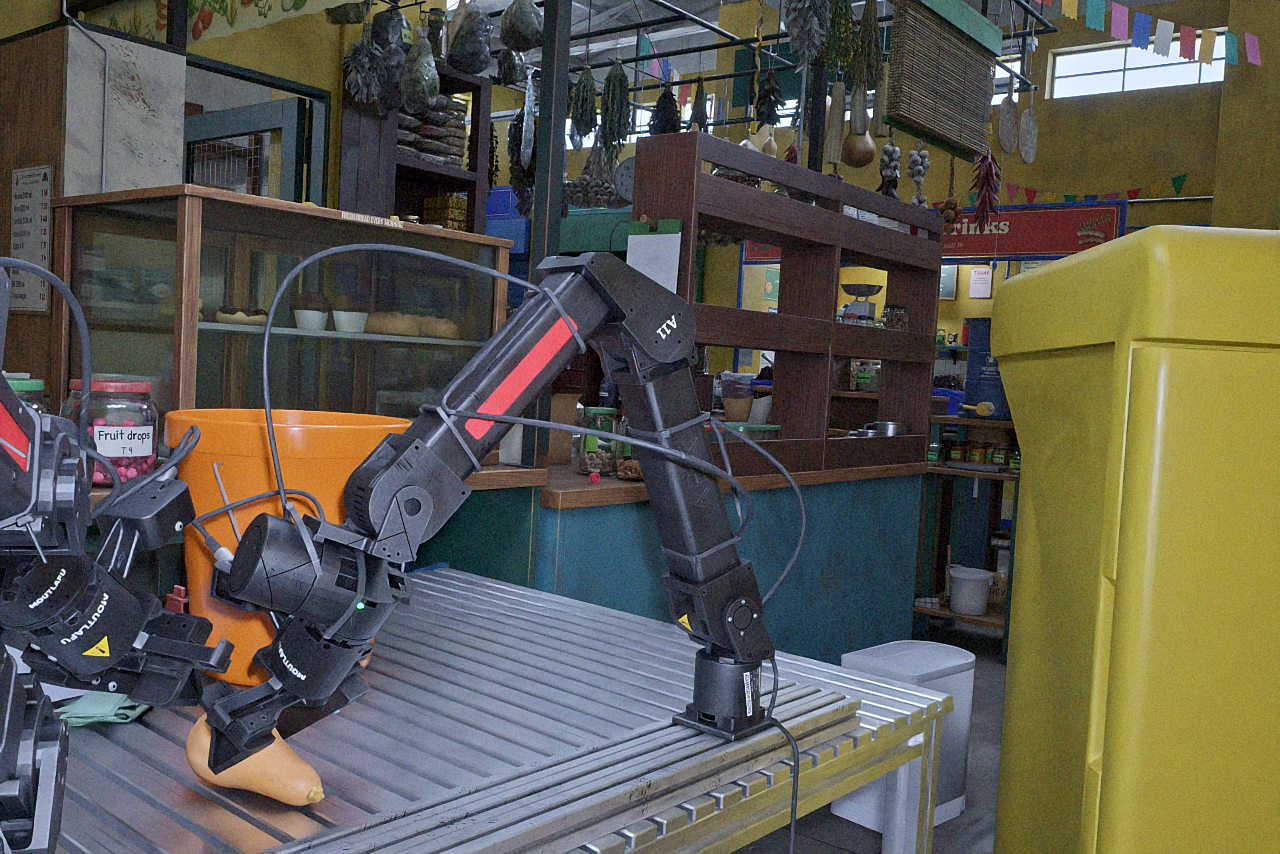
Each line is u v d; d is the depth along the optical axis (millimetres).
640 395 919
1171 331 1198
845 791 1099
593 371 5840
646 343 883
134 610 687
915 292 3653
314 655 804
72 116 2831
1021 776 1668
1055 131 9802
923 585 4811
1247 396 1195
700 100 5472
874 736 1120
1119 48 9586
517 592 1683
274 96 4524
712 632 955
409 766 948
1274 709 1204
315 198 4260
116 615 668
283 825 814
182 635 695
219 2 2964
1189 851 1214
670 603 997
